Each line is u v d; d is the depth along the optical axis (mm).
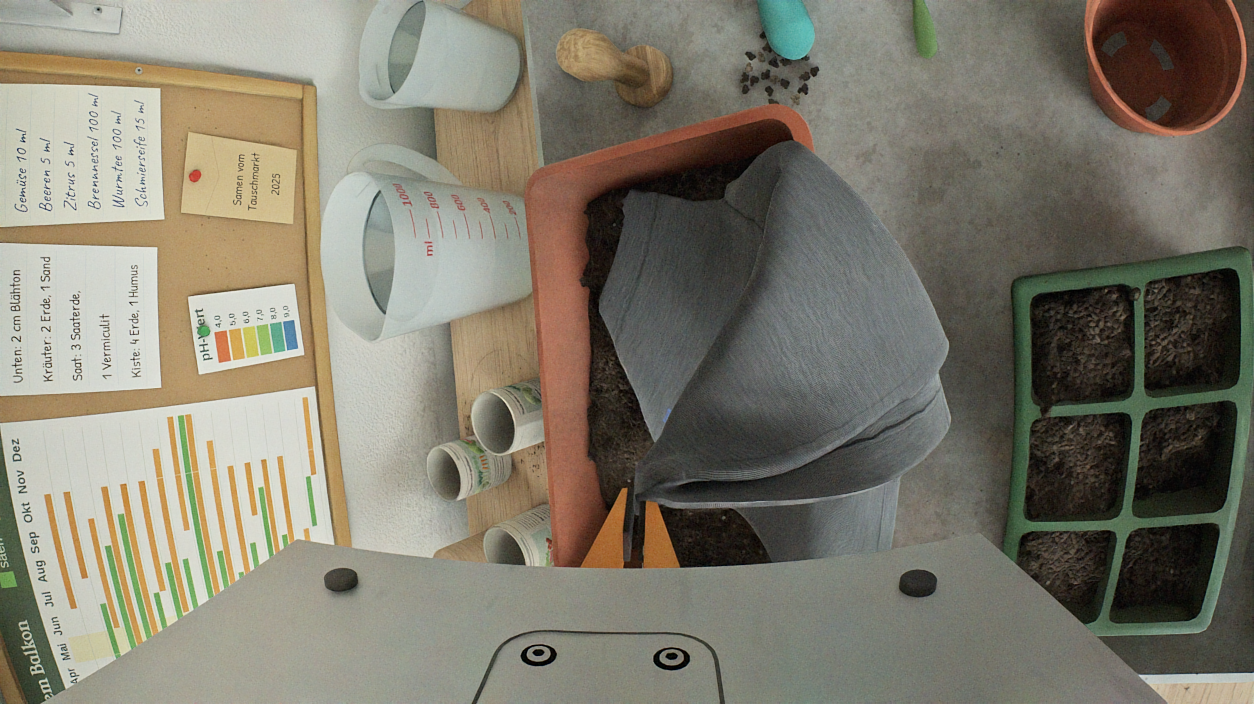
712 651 60
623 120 387
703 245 268
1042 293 172
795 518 207
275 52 474
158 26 404
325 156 497
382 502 487
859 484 164
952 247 229
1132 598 113
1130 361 132
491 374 495
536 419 402
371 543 472
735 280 252
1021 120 199
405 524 499
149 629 324
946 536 218
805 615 63
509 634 70
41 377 313
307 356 453
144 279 372
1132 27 146
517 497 469
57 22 344
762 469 165
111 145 364
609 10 393
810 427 177
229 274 418
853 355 181
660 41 361
